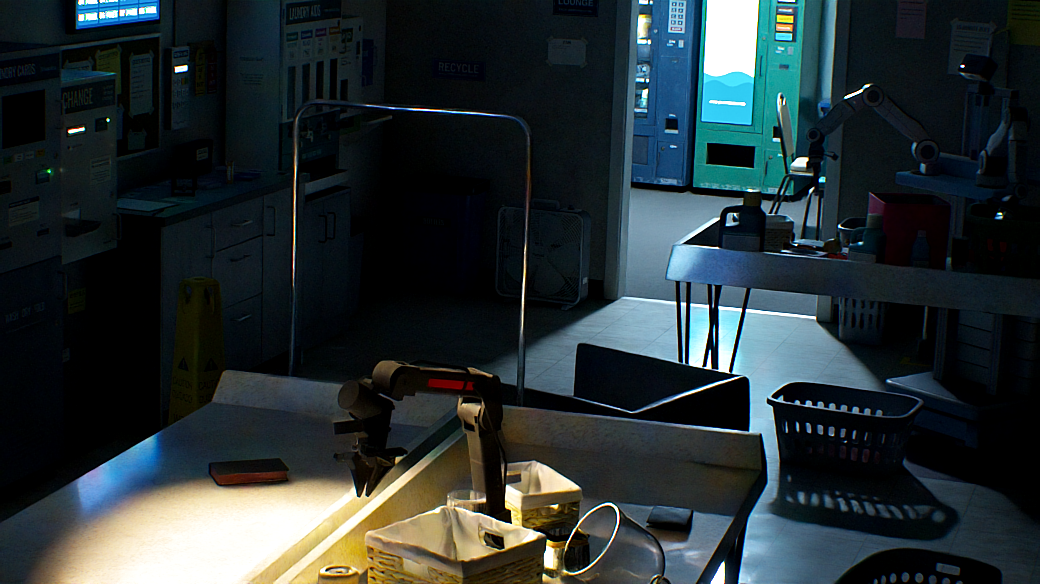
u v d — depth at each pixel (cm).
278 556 417.0
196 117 938.6
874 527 744.9
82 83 767.4
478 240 1134.7
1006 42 1029.9
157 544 445.5
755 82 1482.3
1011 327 851.0
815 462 816.2
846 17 1057.4
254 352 907.0
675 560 447.5
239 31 949.4
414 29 1140.2
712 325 802.6
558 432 533.9
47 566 428.8
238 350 891.2
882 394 835.1
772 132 1484.9
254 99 953.2
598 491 495.8
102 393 816.3
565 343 1020.1
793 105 1476.1
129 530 454.1
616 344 1021.9
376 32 1133.7
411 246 1129.9
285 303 933.5
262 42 946.5
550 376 952.3
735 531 480.3
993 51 1036.9
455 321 1060.9
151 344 822.6
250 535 454.0
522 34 1119.7
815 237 1351.1
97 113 780.3
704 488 501.2
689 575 438.1
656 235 1336.3
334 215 993.0
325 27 986.2
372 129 1096.6
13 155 712.3
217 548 444.5
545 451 528.5
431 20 1135.9
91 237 785.7
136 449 516.8
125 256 819.2
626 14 1096.5
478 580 382.7
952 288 764.4
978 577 633.1
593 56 1108.5
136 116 881.1
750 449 520.5
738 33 1479.5
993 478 811.9
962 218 859.4
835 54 1062.9
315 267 986.8
